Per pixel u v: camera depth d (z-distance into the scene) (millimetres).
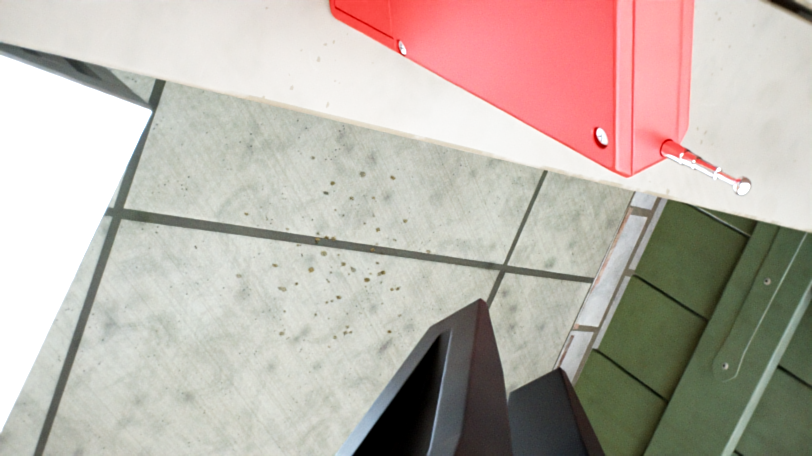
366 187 1358
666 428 1556
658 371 1603
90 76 400
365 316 1454
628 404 1635
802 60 461
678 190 451
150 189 1185
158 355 1287
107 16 279
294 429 1469
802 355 1440
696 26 412
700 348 1530
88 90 376
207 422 1375
